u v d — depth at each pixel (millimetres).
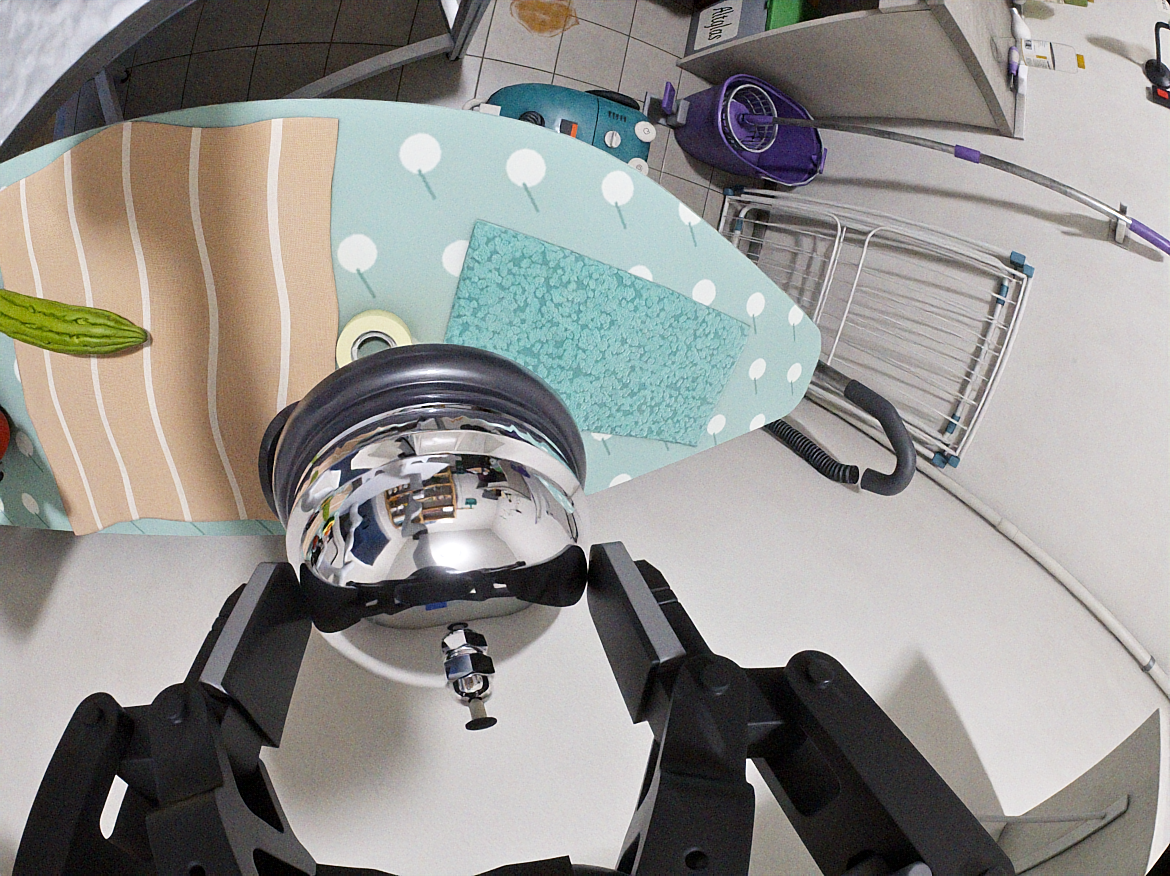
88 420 191
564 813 204
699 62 896
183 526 270
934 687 297
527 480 86
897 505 670
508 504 78
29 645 118
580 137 806
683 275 346
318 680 251
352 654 73
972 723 241
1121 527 330
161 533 262
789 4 612
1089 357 419
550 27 799
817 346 466
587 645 342
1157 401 254
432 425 82
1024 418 589
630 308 341
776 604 415
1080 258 399
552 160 259
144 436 223
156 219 165
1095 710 173
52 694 107
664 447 443
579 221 290
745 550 497
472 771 222
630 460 433
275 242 215
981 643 346
